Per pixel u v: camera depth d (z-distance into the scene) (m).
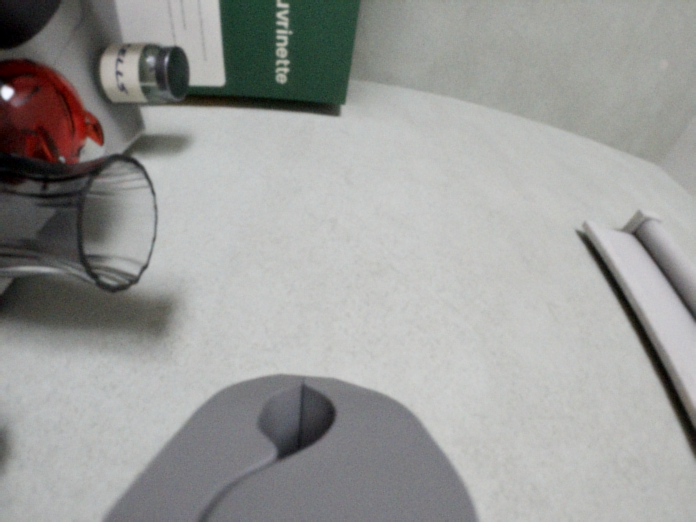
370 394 0.100
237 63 0.458
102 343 0.214
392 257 0.329
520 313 0.303
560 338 0.288
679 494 0.183
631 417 0.234
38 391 0.176
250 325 0.252
